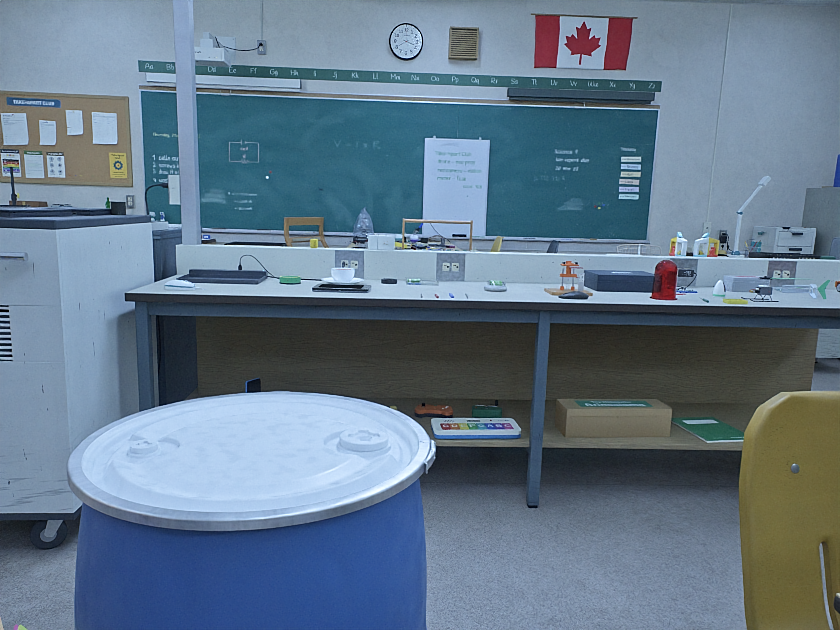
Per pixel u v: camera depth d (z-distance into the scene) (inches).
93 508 28.31
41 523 79.90
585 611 71.28
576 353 114.04
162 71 238.44
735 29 244.85
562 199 252.19
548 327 90.37
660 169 252.37
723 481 106.83
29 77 237.01
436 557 81.07
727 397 116.62
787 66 247.97
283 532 27.94
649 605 72.79
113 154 242.11
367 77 241.82
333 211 249.14
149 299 86.15
